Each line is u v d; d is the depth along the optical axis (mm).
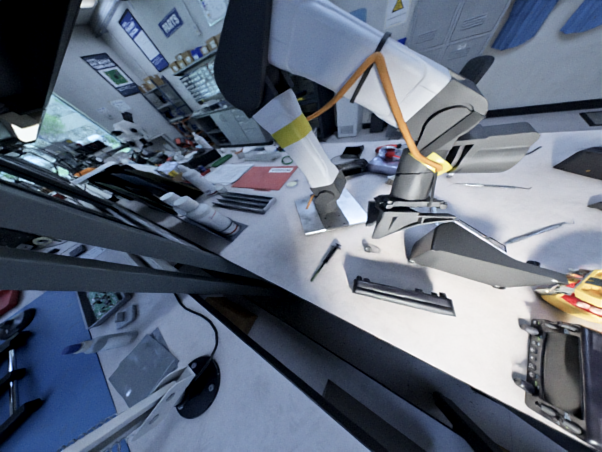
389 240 361
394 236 365
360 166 533
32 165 1442
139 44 2786
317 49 146
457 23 1198
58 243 821
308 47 146
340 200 475
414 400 633
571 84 1446
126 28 2620
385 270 319
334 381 604
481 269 231
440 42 1305
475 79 1116
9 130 960
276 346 726
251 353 282
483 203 364
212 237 532
